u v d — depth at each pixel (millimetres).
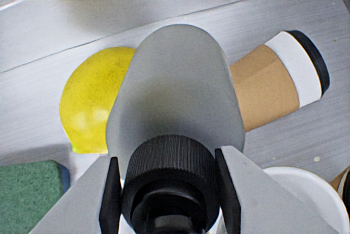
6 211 310
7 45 336
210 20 383
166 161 108
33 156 355
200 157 115
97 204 93
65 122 306
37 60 380
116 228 103
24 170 319
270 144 349
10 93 372
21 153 356
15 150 357
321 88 308
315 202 262
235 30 380
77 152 320
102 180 104
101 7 332
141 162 112
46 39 351
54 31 343
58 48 373
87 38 373
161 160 109
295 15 382
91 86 293
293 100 309
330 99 358
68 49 382
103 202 96
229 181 101
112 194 102
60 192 313
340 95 358
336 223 238
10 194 314
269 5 386
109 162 115
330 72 365
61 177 321
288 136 350
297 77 302
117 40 382
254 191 94
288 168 236
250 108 306
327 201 241
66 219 87
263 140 350
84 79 298
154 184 106
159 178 107
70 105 299
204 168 112
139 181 108
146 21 377
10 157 355
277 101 307
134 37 382
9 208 310
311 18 381
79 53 380
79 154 353
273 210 86
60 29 343
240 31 379
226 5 387
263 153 347
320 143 347
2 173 319
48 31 339
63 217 88
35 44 352
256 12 384
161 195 102
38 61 380
